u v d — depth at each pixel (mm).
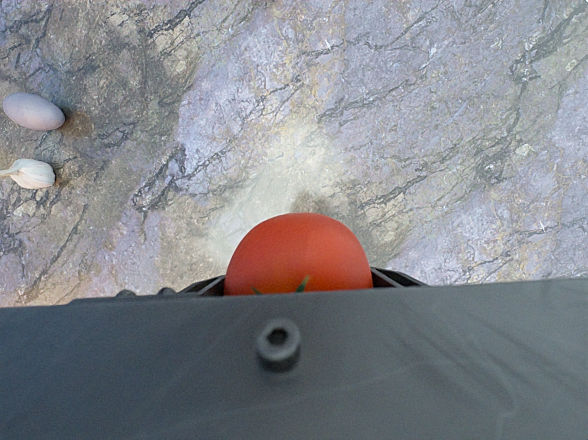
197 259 400
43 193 405
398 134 344
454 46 320
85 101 374
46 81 375
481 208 350
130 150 381
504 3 308
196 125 366
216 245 393
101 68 364
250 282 72
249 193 375
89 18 354
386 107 339
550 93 319
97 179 393
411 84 332
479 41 317
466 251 361
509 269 360
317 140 354
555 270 354
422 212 357
